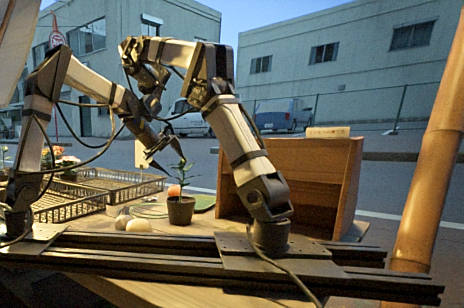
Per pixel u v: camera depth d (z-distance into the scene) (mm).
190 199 923
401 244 584
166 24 14321
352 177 682
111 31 12560
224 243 617
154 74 886
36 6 2472
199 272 563
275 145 769
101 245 741
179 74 754
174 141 844
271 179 580
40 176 704
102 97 770
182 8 14942
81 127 15585
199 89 628
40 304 1154
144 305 538
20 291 1252
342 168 679
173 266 573
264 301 509
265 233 567
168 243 695
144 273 593
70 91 15470
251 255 575
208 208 1044
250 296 525
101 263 611
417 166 614
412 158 4694
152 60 763
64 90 15637
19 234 706
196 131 12810
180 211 869
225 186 929
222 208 942
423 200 582
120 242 726
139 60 810
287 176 764
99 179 1661
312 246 584
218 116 620
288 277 524
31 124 678
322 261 544
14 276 1380
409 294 489
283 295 524
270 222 563
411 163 4572
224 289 550
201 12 16009
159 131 15384
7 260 675
